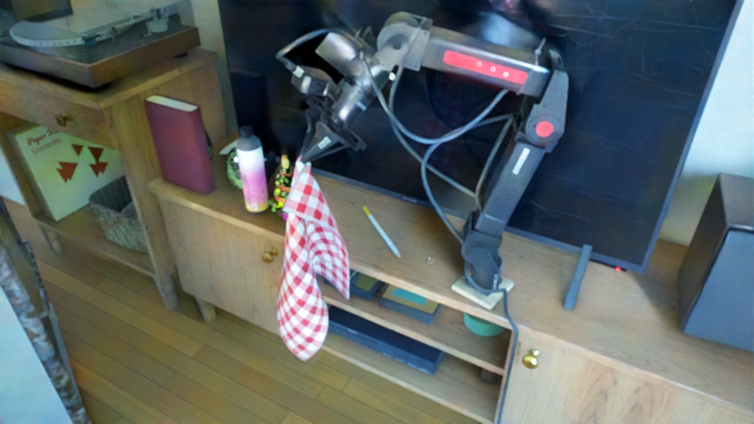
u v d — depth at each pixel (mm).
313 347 1052
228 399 1479
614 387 978
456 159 1098
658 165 906
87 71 1271
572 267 1126
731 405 860
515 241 1197
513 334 1063
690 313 945
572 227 1044
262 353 1608
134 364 1578
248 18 1183
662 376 902
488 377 1305
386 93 1103
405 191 1207
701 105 831
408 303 1263
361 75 839
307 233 987
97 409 1456
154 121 1306
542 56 824
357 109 856
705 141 1083
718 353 941
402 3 988
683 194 1156
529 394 1097
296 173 896
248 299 1450
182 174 1358
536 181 1034
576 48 878
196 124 1256
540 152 865
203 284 1529
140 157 1448
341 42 817
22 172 1808
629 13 816
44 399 1200
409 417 1431
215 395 1490
